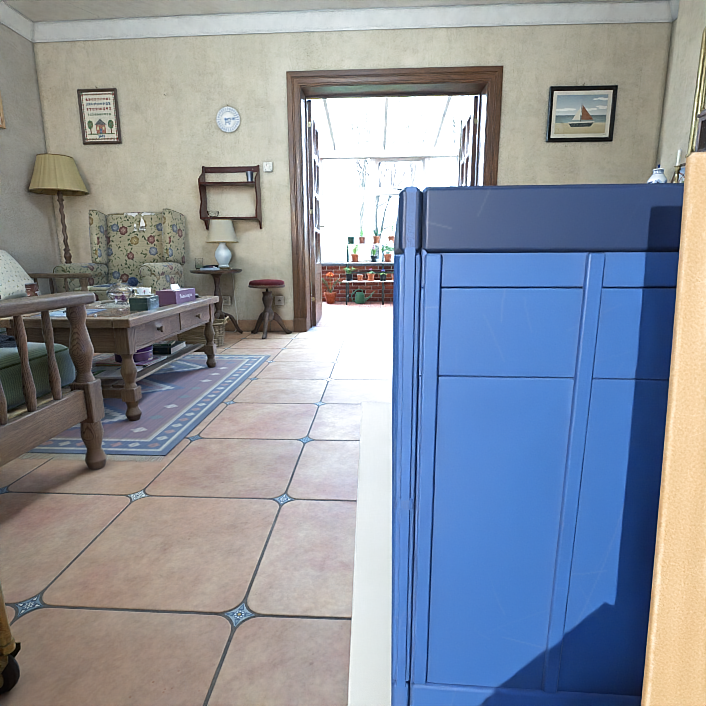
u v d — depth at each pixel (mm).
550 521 174
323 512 1286
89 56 3968
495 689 192
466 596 184
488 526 177
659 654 112
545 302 158
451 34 3785
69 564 1072
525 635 186
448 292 160
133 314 2001
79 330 1457
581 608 181
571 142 3909
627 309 156
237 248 4251
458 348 164
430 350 163
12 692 751
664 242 148
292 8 3682
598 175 3952
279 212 4162
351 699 221
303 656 821
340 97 4141
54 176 3800
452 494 176
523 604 183
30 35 3899
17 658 816
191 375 2763
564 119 3868
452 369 165
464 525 178
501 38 3771
